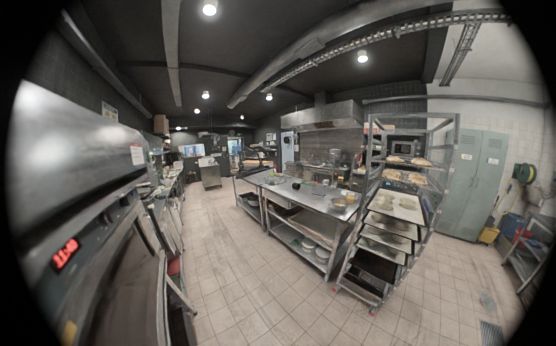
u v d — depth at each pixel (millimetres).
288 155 5597
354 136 2805
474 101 761
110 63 539
